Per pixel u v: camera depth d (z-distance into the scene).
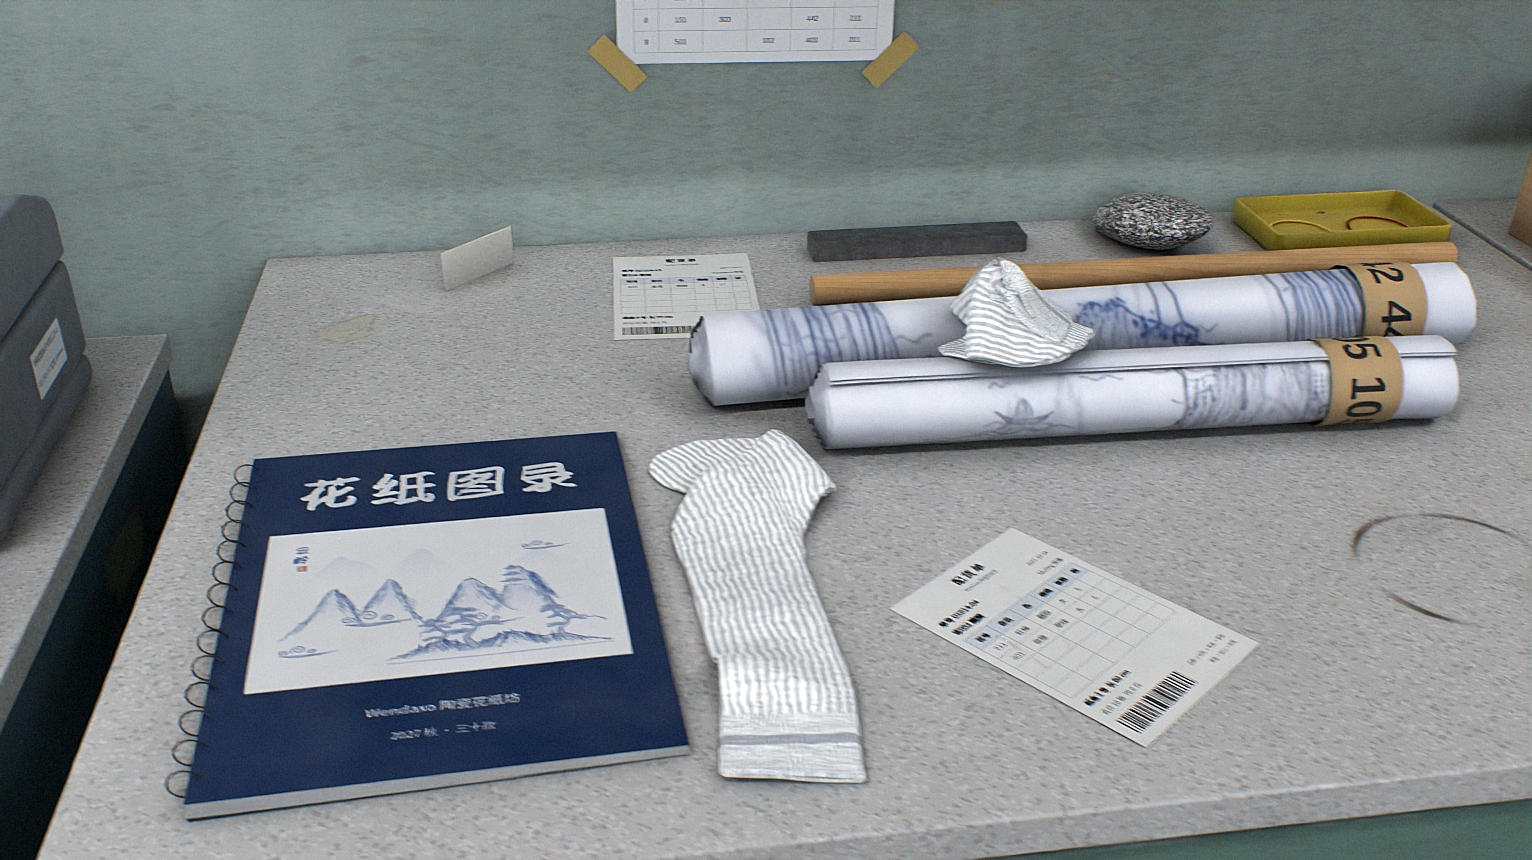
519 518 0.786
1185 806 0.615
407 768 0.614
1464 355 0.987
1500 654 0.702
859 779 0.619
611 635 0.698
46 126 1.049
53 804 0.812
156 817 0.600
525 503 0.800
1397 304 0.951
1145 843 0.629
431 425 0.891
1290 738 0.648
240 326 1.147
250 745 0.624
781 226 1.174
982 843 0.607
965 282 1.052
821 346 0.890
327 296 1.057
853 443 0.853
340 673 0.668
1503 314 1.046
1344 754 0.639
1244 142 1.198
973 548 0.778
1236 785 0.621
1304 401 0.871
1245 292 0.941
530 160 1.116
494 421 0.896
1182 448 0.873
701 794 0.614
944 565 0.764
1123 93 1.161
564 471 0.831
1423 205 1.183
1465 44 1.184
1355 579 0.755
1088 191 1.199
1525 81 1.209
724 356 0.880
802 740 0.638
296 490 0.806
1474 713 0.663
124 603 0.962
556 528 0.779
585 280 1.086
